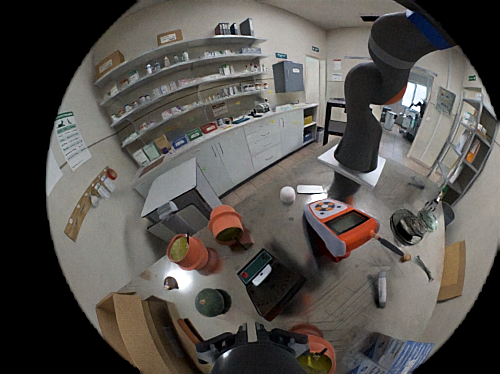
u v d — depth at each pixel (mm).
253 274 242
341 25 1125
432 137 1259
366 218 204
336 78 2272
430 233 215
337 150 542
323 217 257
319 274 240
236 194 1726
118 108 518
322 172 506
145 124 823
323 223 236
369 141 387
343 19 888
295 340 73
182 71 830
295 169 540
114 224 364
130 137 690
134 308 93
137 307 103
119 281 200
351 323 140
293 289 164
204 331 143
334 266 247
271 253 294
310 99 3093
